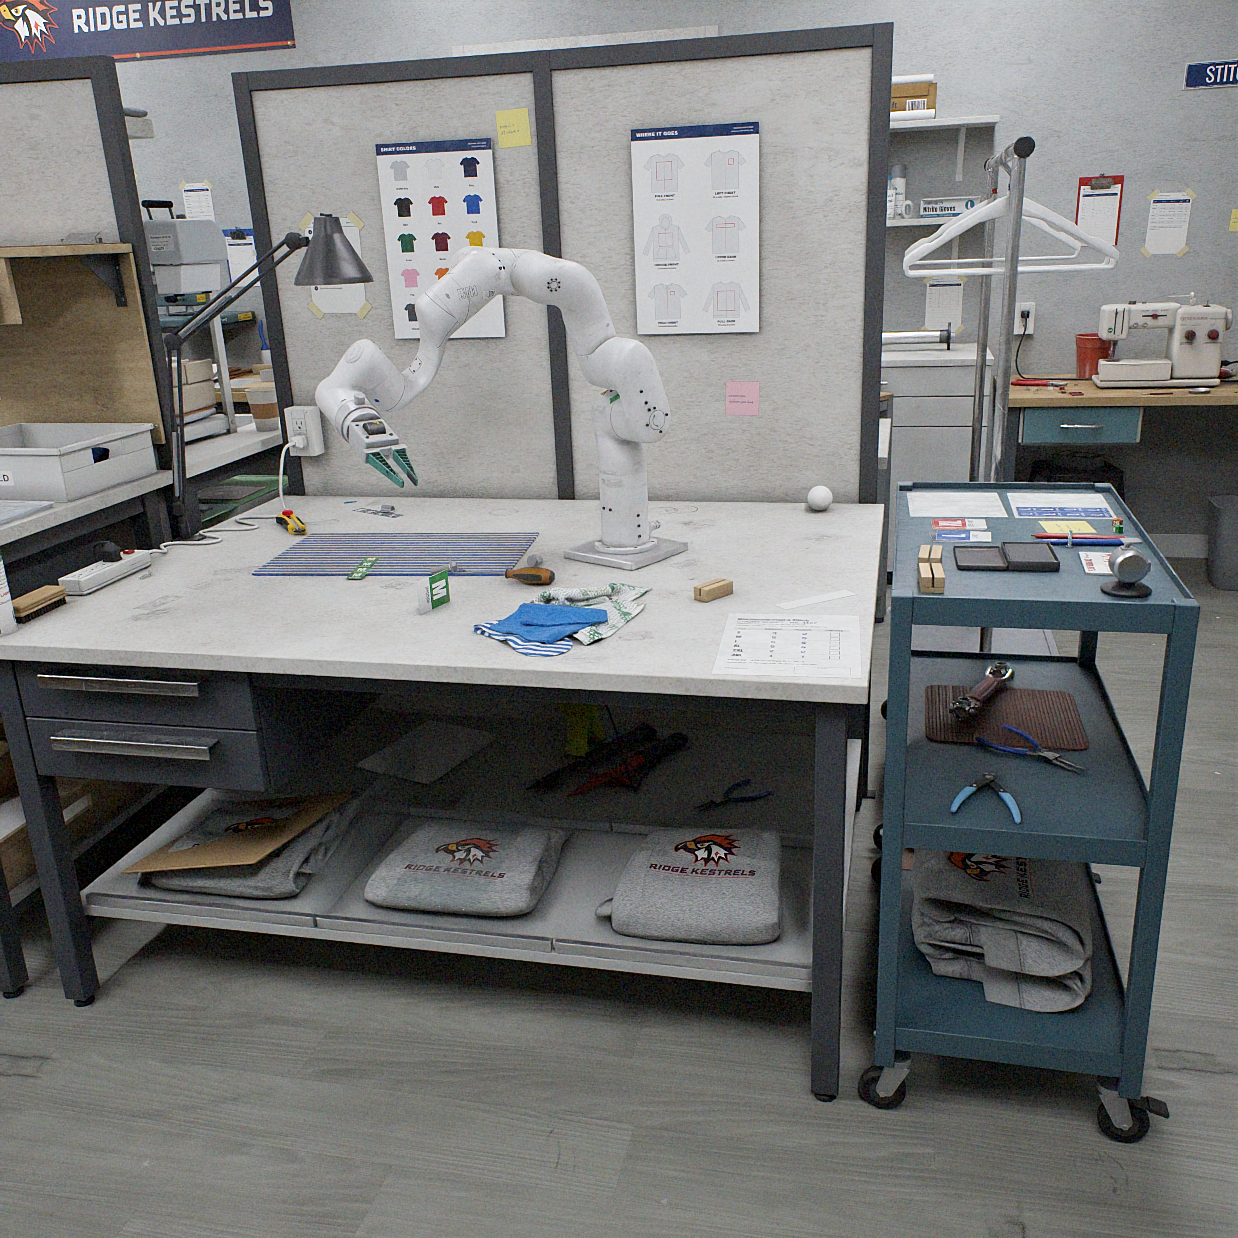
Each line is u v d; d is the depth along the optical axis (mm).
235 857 2167
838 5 4430
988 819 1732
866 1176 1781
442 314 2027
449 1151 1861
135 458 2548
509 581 2197
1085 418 4108
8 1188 1833
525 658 1800
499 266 2039
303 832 2313
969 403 4246
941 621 1598
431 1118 1931
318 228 2263
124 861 2375
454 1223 1728
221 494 3204
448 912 2122
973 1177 1772
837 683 1654
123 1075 2065
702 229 2565
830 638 1830
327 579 2258
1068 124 4384
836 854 1773
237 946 2421
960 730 2024
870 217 2483
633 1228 1706
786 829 2388
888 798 1701
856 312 2560
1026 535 1911
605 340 2147
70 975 2226
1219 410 4583
